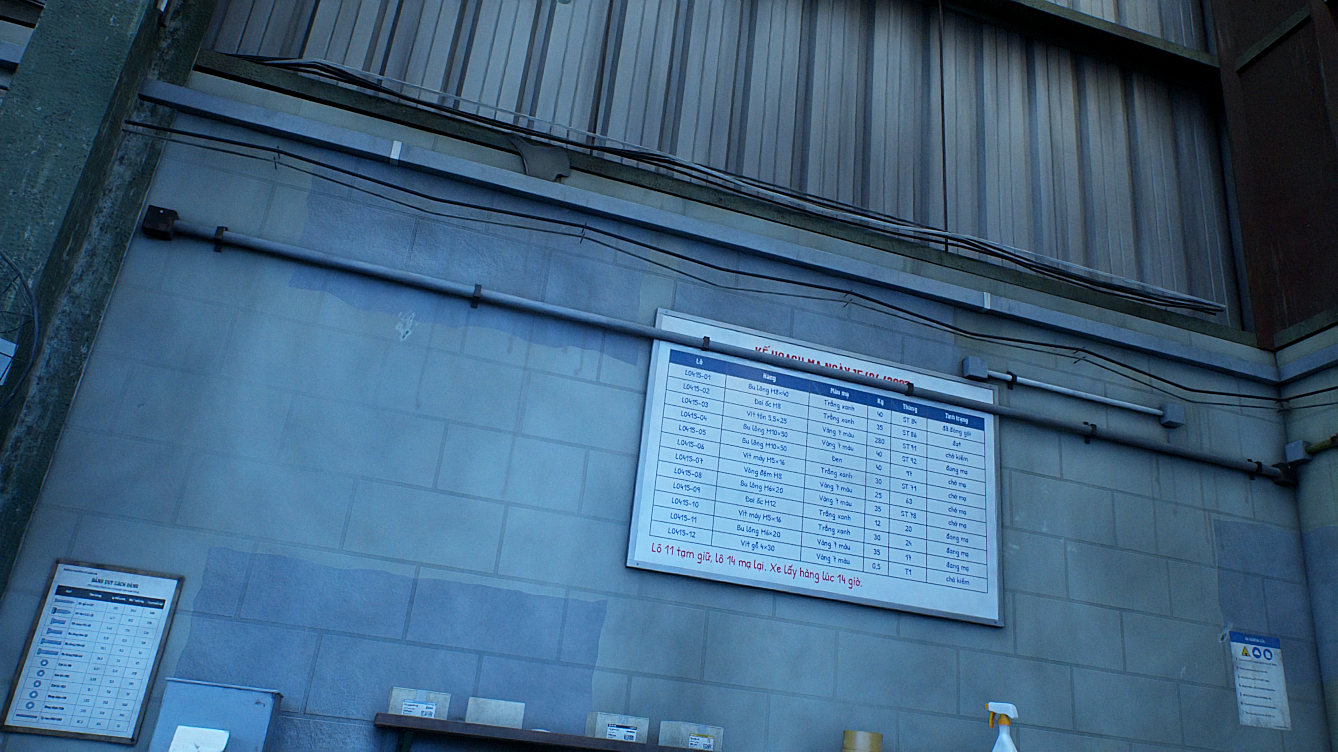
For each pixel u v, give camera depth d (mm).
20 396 2361
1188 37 4518
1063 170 3984
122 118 2640
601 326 2925
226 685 2117
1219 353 3636
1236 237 4190
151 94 2727
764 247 3178
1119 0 4488
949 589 2989
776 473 2944
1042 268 3527
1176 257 4016
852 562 2921
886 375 3182
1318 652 3351
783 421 3011
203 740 1966
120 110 2613
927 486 3088
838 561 2908
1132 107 4252
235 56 2915
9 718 2179
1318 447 3479
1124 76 4331
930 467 3115
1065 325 3454
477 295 2818
